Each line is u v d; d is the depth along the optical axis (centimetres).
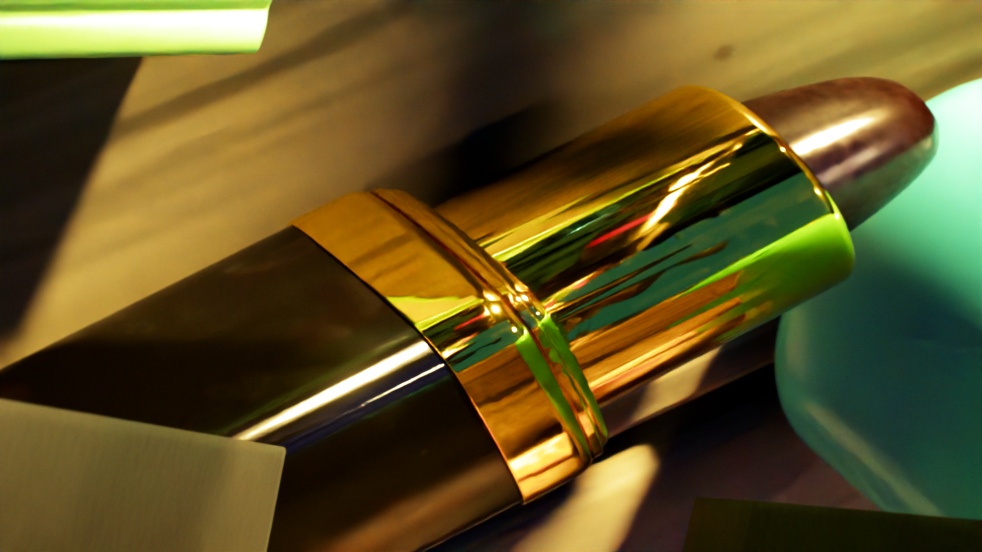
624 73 17.4
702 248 16.1
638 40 17.3
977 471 17.6
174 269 16.7
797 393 19.1
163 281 16.7
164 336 15.9
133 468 8.0
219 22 14.4
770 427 20.5
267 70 16.0
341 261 16.0
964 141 17.9
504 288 15.6
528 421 15.9
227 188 16.5
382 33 16.3
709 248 16.1
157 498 8.5
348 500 15.6
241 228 16.7
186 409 15.4
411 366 15.4
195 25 14.3
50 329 16.5
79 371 15.8
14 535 6.9
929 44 18.6
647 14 17.2
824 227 16.3
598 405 16.5
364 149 16.8
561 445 16.2
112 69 15.5
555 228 16.0
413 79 16.6
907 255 18.0
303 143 16.5
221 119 16.1
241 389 15.4
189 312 16.0
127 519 8.1
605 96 17.5
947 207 17.8
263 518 10.5
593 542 20.3
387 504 15.8
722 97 16.5
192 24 14.3
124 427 7.8
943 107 18.2
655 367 16.4
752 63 17.9
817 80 18.3
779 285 16.4
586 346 16.0
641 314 16.1
